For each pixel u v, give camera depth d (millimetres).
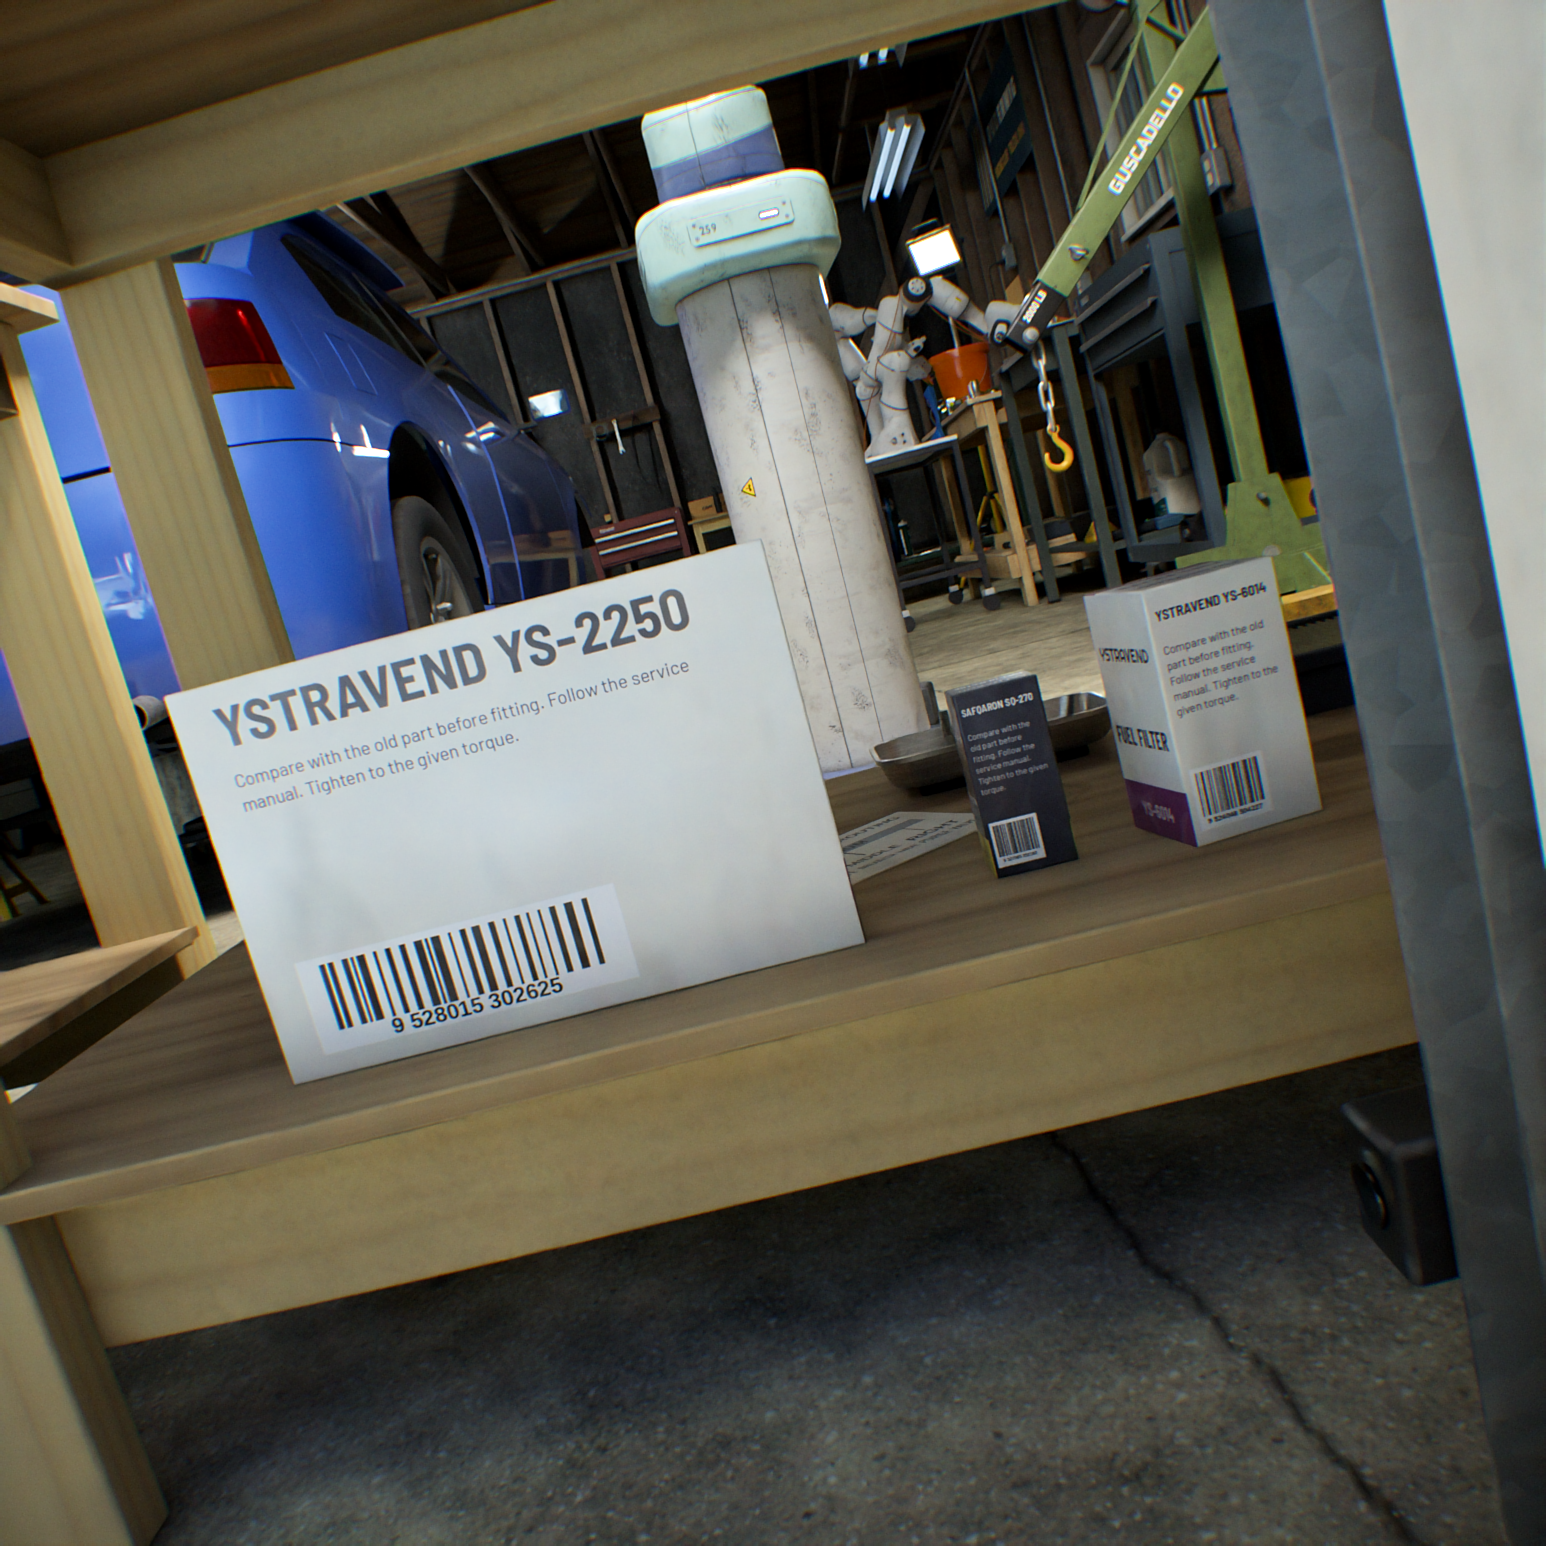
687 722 622
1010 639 4001
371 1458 677
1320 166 338
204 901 2932
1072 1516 515
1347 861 576
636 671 619
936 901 680
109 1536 630
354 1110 595
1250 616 643
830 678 1517
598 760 626
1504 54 225
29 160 995
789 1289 736
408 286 8183
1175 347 3050
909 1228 767
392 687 622
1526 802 310
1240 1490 504
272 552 2304
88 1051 849
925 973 578
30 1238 620
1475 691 306
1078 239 2568
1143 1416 561
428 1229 641
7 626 1215
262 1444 714
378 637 2536
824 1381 645
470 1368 740
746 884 635
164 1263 647
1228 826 654
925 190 8099
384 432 2779
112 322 1073
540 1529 589
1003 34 5885
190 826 3617
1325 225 340
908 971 583
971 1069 624
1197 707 644
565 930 639
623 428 8271
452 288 8316
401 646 619
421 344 4461
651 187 7808
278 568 2311
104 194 1021
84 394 2193
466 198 7495
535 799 629
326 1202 640
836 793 1060
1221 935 611
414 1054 651
